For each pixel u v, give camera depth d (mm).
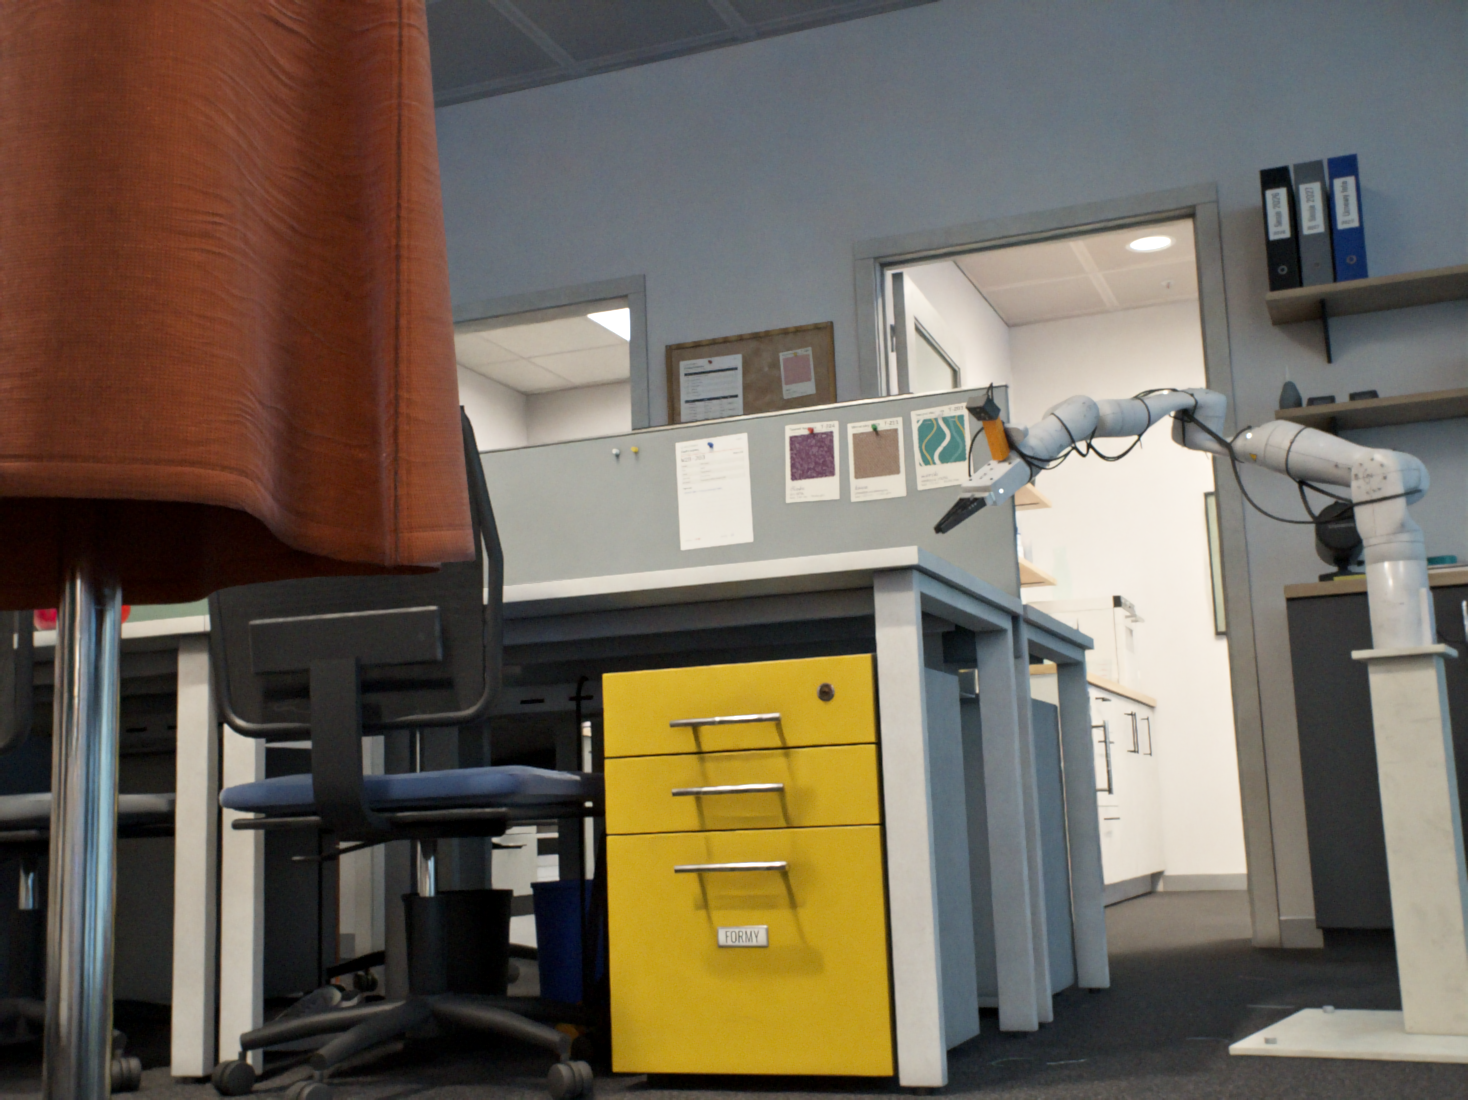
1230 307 4861
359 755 2381
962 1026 2680
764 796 2434
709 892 2446
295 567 1009
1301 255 4553
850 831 2382
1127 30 5077
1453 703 4019
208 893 2770
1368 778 4064
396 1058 2937
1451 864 2672
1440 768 2695
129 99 765
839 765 2400
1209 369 4847
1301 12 4899
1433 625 2775
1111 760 6999
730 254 5453
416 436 777
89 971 855
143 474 743
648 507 3316
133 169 760
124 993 3875
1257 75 4920
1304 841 4607
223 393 757
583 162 5694
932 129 5259
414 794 2422
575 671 3279
